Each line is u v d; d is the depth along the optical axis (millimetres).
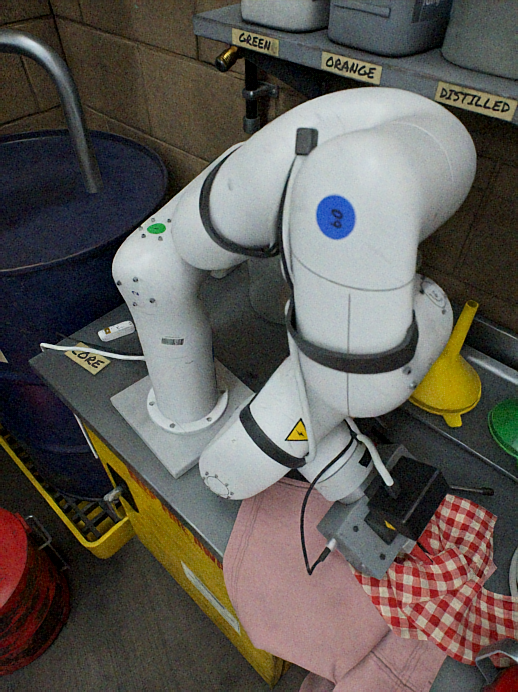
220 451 493
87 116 1339
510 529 623
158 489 662
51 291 860
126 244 507
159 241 501
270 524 623
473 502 616
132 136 1239
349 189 262
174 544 1033
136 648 1302
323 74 758
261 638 540
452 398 733
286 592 563
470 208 718
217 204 407
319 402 438
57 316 901
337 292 295
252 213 392
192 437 698
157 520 1015
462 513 604
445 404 734
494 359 799
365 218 264
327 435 500
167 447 686
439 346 356
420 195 261
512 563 593
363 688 496
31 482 1639
